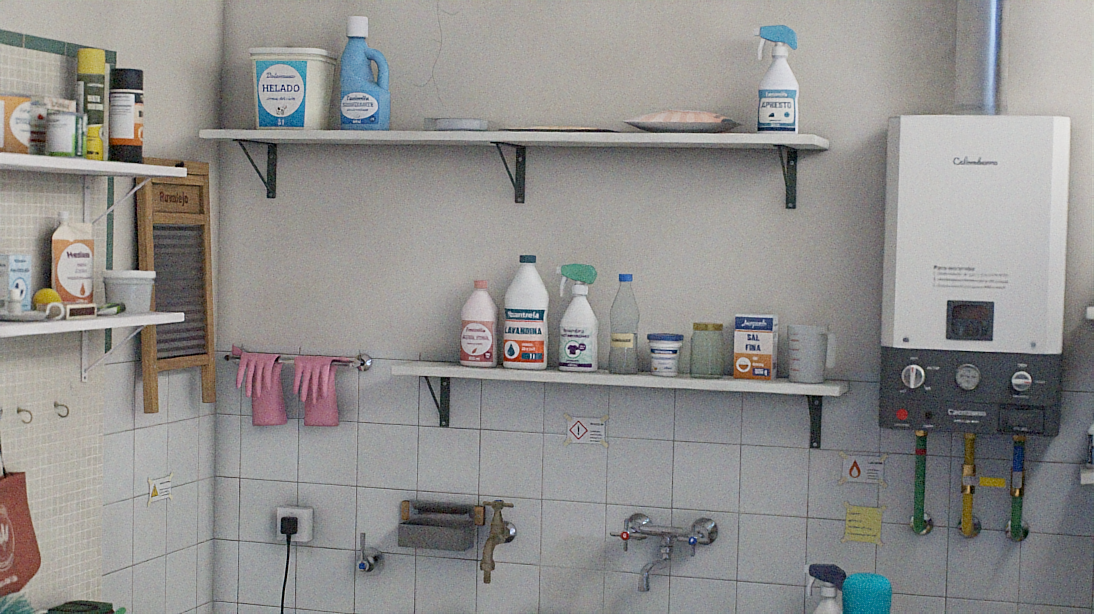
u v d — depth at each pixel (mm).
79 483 3766
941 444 3858
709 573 4012
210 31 4255
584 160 4067
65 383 3701
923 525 3789
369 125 4048
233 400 4336
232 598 4353
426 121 4172
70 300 3593
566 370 3978
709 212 3988
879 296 3886
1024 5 3781
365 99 4047
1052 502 3795
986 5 3645
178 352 4067
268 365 4210
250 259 4311
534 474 4123
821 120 3911
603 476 4076
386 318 4216
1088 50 3746
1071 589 3789
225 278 4332
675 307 4017
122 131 3680
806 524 3947
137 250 3965
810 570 3828
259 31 4287
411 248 4192
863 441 3906
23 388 3554
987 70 3650
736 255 3974
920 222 3630
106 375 3857
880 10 3867
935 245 3622
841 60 3894
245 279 4317
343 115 4073
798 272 3935
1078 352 3771
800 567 3953
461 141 3963
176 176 3718
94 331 3804
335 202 4244
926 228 3626
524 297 3987
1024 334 3577
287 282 4285
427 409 4193
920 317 3635
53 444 3665
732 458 3990
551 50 4081
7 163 3110
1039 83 3777
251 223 4308
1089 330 3763
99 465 3841
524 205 4110
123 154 3683
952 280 3614
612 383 3888
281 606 4261
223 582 4358
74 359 3732
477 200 4142
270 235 4295
